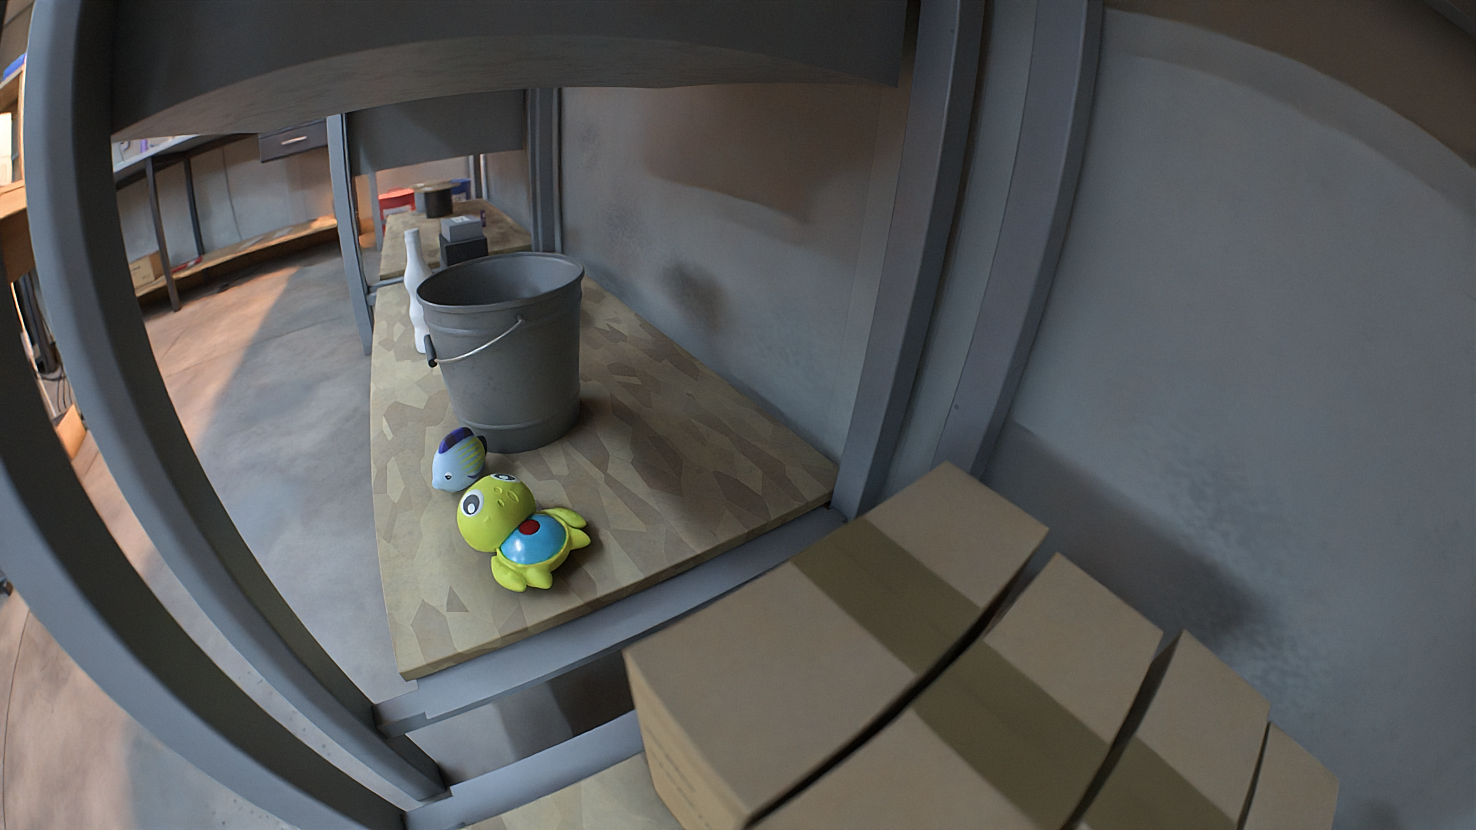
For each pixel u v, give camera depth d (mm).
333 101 278
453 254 955
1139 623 177
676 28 229
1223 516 271
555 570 442
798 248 611
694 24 233
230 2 84
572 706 489
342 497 702
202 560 154
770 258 660
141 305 1553
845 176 514
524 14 182
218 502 178
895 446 569
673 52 274
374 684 451
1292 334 201
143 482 120
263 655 196
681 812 223
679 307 901
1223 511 271
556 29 195
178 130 135
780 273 653
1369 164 106
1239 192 208
